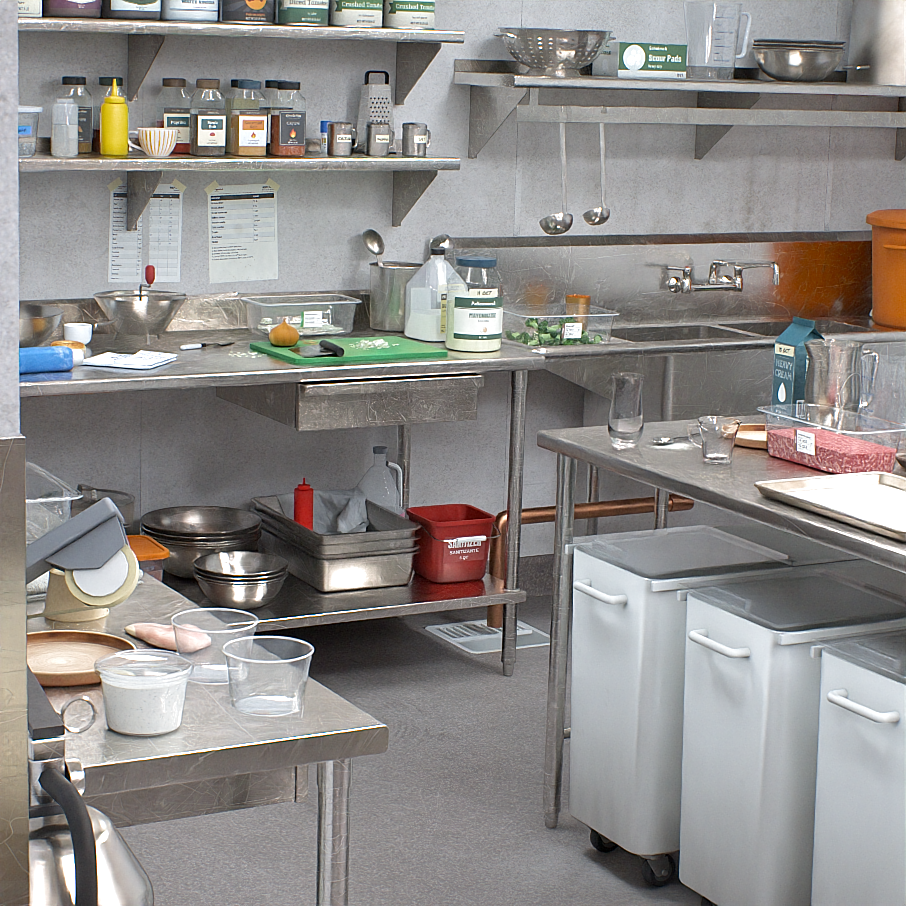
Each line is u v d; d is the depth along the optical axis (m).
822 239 7.095
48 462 5.987
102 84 5.757
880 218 6.850
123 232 5.967
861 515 3.912
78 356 5.296
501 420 6.691
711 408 6.343
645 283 6.774
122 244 5.973
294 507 6.090
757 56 6.745
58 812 1.648
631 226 6.793
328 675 5.940
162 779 2.506
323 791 2.666
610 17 6.611
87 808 1.696
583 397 6.825
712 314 6.924
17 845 1.375
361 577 5.877
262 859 4.596
